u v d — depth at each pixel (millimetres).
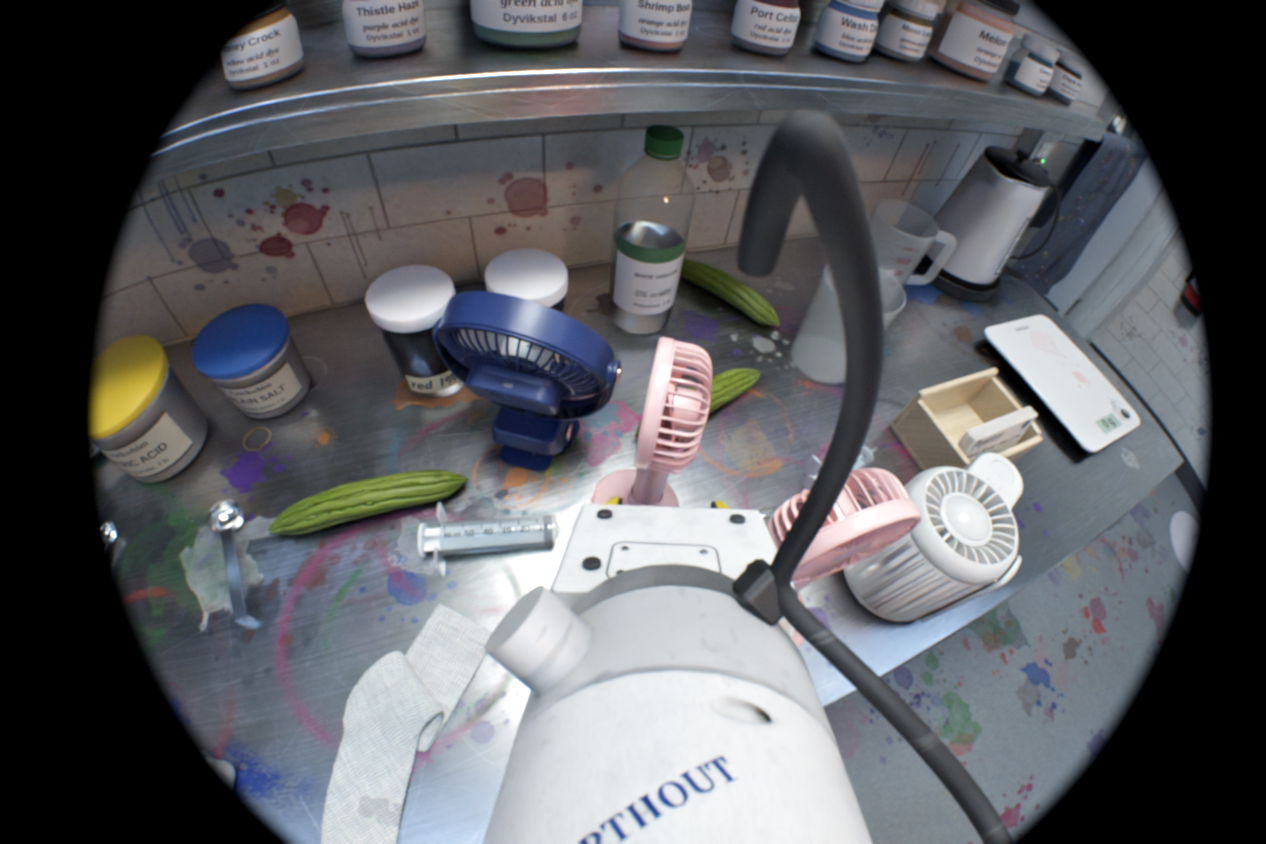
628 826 61
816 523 103
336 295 618
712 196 724
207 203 459
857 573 461
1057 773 1131
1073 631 1403
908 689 1263
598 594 130
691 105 394
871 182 819
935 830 1050
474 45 355
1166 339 1836
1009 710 1244
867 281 57
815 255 833
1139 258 1721
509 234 649
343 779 335
